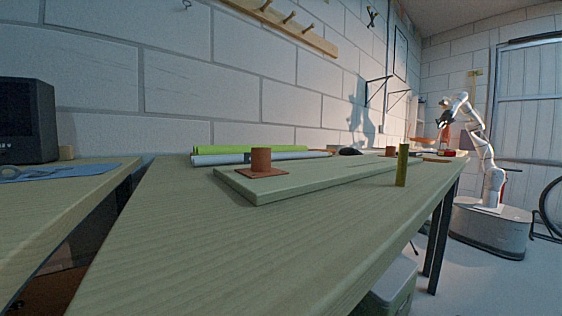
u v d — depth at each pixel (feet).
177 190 0.587
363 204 0.490
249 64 2.293
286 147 1.818
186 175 0.827
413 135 6.347
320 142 3.392
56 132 1.173
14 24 1.040
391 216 0.411
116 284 0.198
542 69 4.494
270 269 0.237
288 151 1.818
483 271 2.982
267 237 0.317
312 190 0.596
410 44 6.216
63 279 1.215
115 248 0.266
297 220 0.388
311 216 0.409
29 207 0.393
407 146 0.666
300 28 2.682
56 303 1.014
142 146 1.676
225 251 0.274
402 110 6.206
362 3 3.878
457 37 6.151
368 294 1.882
